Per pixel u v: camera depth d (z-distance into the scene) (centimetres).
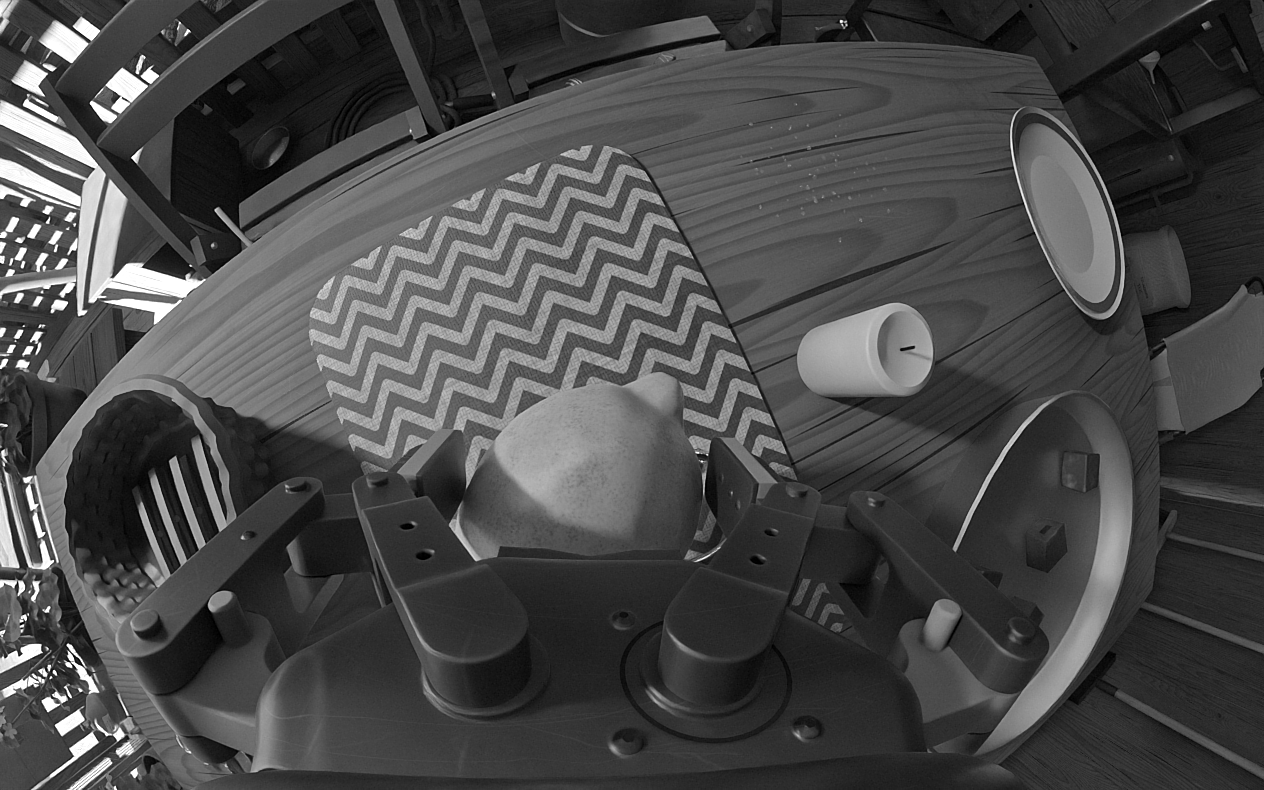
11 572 25.1
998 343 23.8
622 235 21.8
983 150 23.5
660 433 12.5
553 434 11.8
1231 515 62.9
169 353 20.1
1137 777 34.8
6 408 20.0
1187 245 69.7
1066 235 23.7
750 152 22.3
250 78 68.2
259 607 5.4
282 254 20.6
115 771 55.8
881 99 22.8
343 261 21.0
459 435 12.5
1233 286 51.7
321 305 20.8
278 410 20.9
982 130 23.5
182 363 20.2
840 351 18.0
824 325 21.1
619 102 21.7
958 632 5.1
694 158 22.1
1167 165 48.1
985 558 23.9
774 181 22.4
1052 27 32.5
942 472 23.7
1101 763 48.9
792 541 6.5
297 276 20.8
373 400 21.2
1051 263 22.1
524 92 43.0
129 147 24.0
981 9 80.2
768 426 22.6
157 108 23.0
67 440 19.0
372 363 21.1
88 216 49.9
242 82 70.0
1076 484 22.6
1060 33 31.8
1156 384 66.0
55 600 21.0
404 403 21.3
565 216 21.6
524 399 21.7
